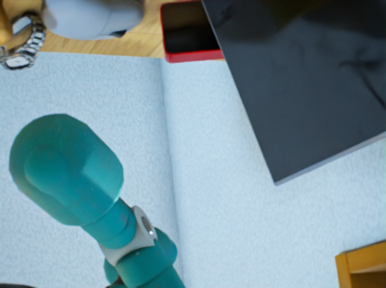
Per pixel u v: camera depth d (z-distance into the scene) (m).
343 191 0.842
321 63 0.664
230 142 1.085
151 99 1.296
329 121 0.673
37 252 1.153
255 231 1.019
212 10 0.772
